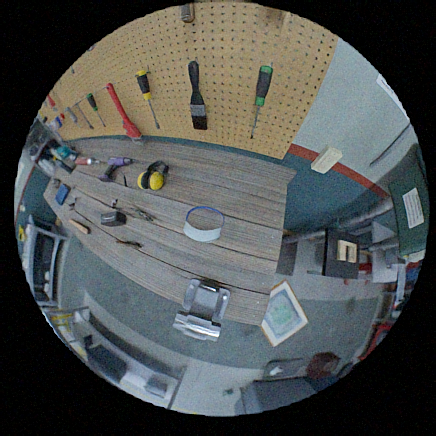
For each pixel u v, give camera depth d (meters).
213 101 0.331
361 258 1.223
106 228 0.512
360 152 0.293
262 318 0.385
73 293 0.984
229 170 0.631
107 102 0.349
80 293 1.013
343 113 0.224
